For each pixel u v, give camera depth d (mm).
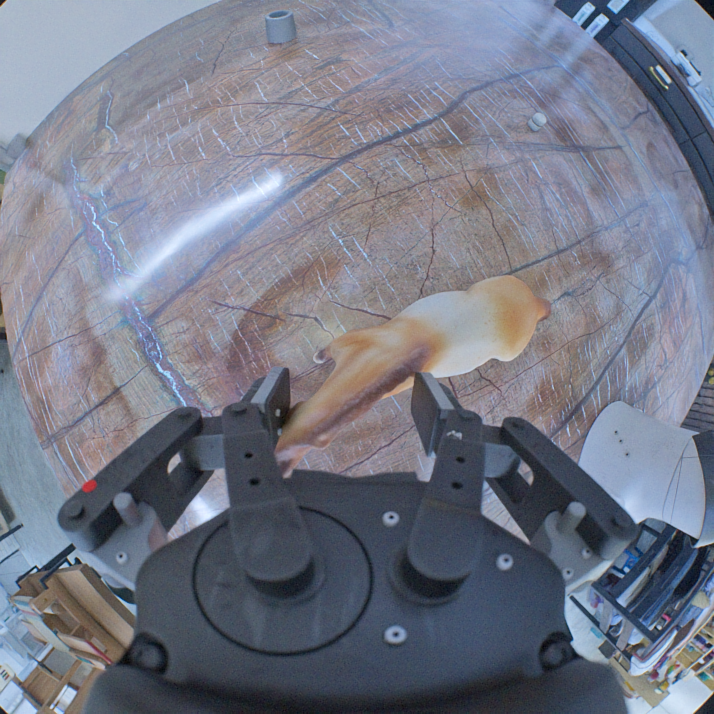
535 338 271
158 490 60
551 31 257
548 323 272
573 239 271
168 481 64
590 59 266
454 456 62
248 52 235
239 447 62
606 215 274
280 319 255
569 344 275
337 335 259
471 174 260
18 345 231
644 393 289
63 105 206
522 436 76
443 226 261
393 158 255
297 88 244
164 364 250
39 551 1031
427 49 249
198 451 80
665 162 287
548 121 264
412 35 246
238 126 243
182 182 242
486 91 257
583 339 276
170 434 70
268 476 54
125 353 246
